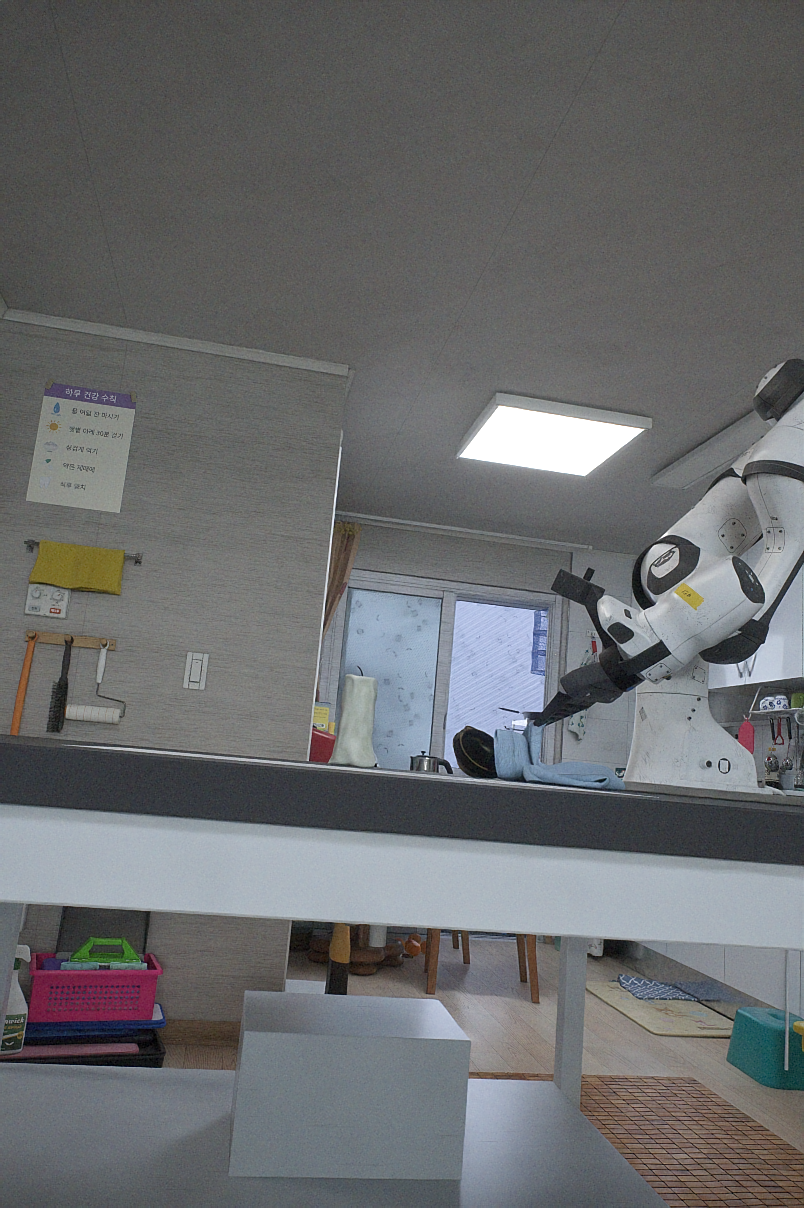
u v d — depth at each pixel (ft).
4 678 9.101
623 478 13.264
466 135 6.420
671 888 1.573
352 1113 4.696
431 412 11.452
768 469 3.918
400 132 6.450
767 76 5.657
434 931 11.797
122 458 9.694
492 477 13.742
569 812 1.530
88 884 1.409
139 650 9.401
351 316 9.172
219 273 8.573
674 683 4.427
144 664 9.388
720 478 4.685
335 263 8.222
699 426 11.141
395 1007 5.395
